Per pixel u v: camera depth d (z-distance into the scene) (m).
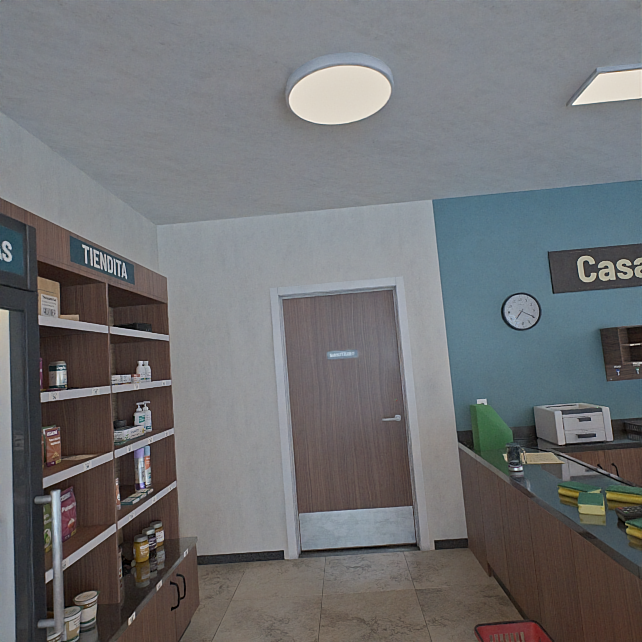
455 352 3.716
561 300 3.712
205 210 3.655
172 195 3.297
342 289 3.789
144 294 2.648
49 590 2.104
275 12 1.677
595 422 3.185
